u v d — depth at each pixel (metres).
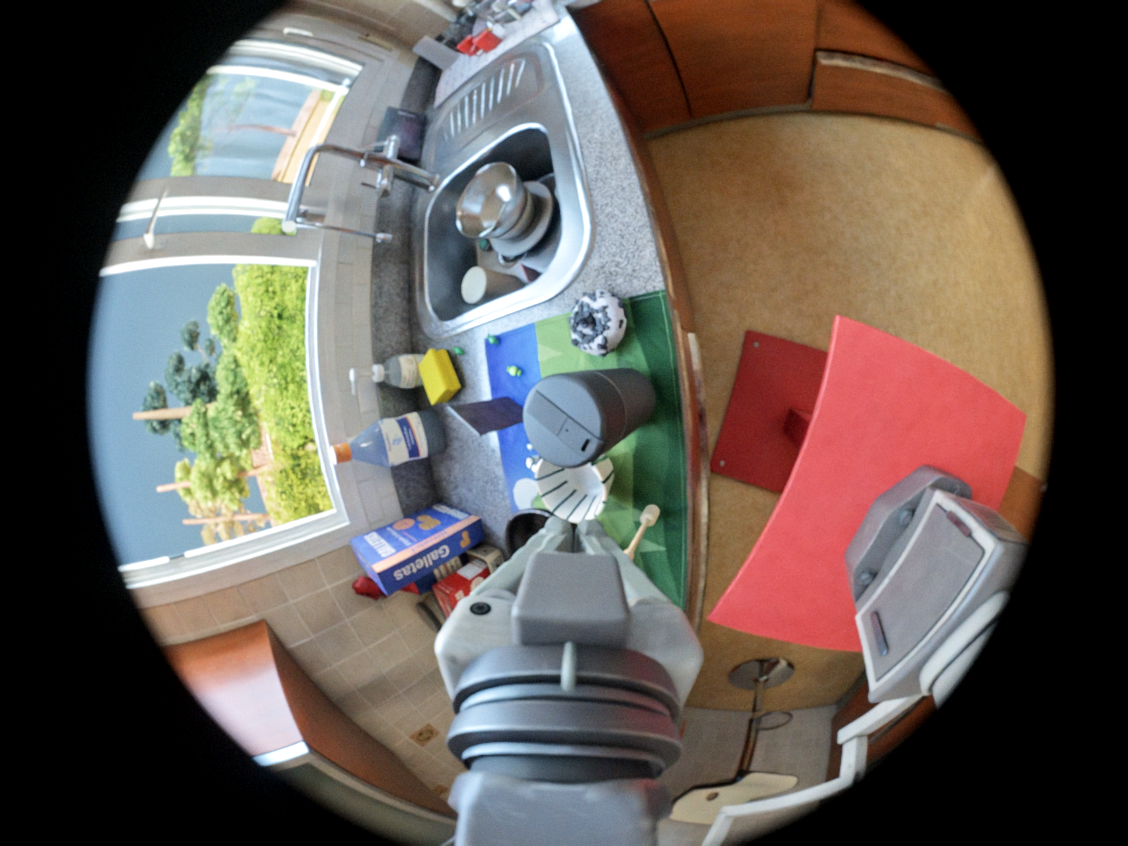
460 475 0.563
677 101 0.707
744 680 0.934
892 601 0.109
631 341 0.345
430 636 0.519
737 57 0.395
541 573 0.076
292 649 0.217
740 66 0.435
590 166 0.339
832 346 0.236
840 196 0.630
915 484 0.155
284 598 0.260
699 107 0.720
